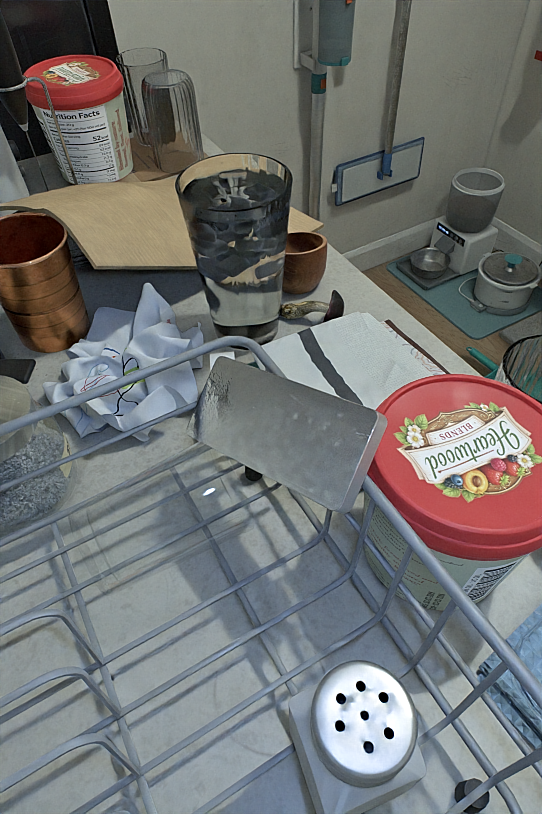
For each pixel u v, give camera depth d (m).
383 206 1.917
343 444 0.277
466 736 0.286
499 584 0.361
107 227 0.495
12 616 0.358
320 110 1.471
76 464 0.421
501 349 1.773
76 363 0.453
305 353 0.476
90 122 0.645
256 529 0.391
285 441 0.298
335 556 0.353
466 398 0.317
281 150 1.570
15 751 0.310
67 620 0.273
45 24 0.714
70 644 0.345
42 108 0.633
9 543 0.391
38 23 0.710
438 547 0.270
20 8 0.692
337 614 0.351
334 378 0.460
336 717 0.208
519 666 0.222
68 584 0.370
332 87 1.523
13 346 0.524
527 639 0.331
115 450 0.441
